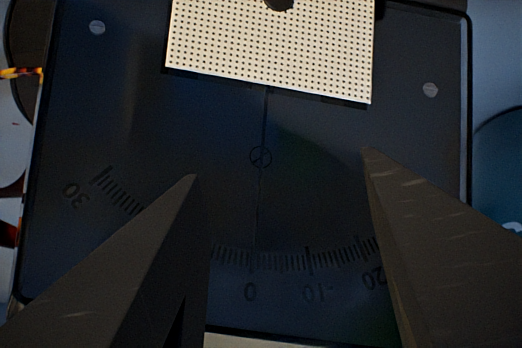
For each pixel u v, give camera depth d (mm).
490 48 383
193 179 162
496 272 122
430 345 114
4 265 647
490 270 122
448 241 130
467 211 137
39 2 359
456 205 139
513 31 371
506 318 113
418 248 130
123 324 128
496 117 430
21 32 378
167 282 145
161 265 143
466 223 134
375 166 154
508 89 409
